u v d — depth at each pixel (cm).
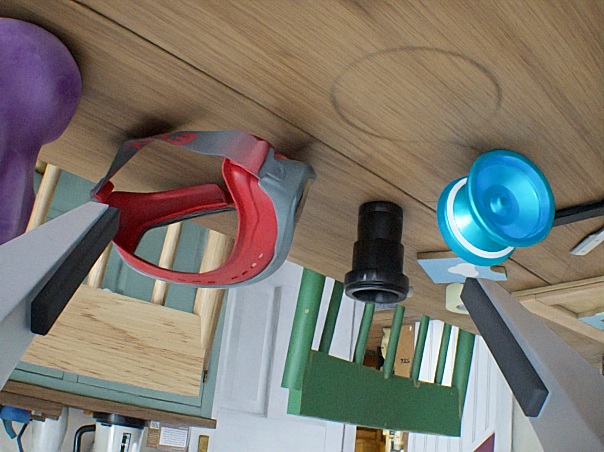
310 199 42.0
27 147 26.7
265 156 29.7
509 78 26.6
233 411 225.4
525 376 7.0
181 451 180.2
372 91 29.0
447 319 70.9
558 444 6.2
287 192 30.0
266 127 33.4
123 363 51.5
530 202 32.8
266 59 27.5
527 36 23.7
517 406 208.1
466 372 91.5
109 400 159.0
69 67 27.3
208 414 181.0
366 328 76.7
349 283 39.3
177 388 54.0
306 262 55.4
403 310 82.2
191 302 185.8
